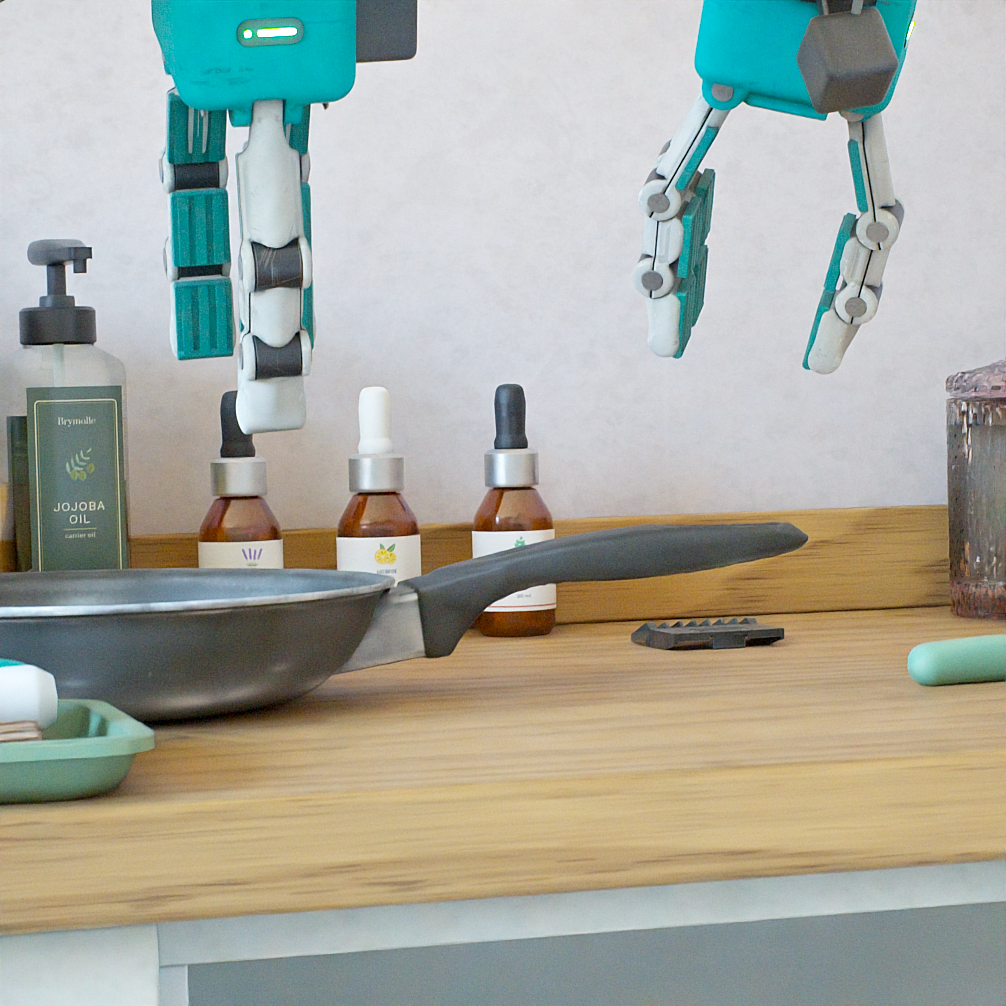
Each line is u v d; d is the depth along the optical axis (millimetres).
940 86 1265
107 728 742
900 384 1264
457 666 1035
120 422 1106
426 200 1205
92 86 1166
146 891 695
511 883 720
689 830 732
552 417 1222
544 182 1218
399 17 828
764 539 974
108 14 1167
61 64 1163
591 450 1227
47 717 732
